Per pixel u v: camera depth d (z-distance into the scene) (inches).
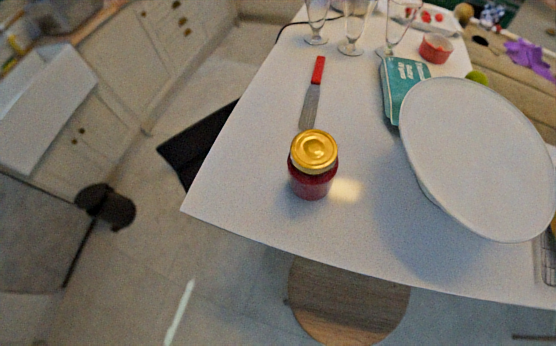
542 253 10.31
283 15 79.94
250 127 16.43
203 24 66.50
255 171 14.71
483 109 11.44
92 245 46.16
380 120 16.37
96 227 48.46
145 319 38.68
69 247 39.26
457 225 12.39
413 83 15.42
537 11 42.87
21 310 27.33
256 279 43.16
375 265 11.69
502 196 8.83
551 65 21.13
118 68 43.38
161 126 63.11
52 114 30.02
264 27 86.67
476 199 8.87
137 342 36.19
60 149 34.82
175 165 52.47
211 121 51.01
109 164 48.18
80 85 33.98
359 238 12.46
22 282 27.83
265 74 19.19
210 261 44.96
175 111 65.67
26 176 28.44
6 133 22.58
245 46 80.17
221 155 15.39
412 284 11.04
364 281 19.89
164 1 47.98
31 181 29.55
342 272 20.42
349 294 19.41
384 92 16.45
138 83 50.67
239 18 88.72
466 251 11.58
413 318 37.78
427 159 9.96
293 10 76.81
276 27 86.21
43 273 32.70
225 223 13.14
